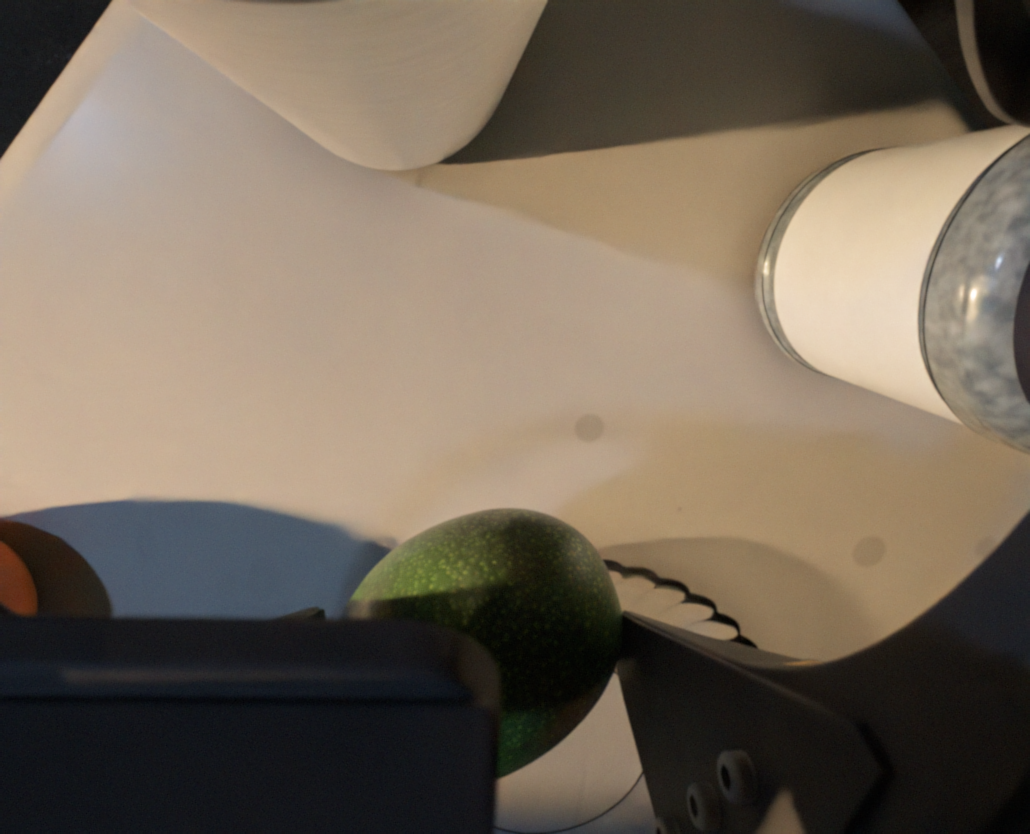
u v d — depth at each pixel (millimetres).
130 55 192
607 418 236
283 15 56
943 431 247
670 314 226
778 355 234
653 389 234
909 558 263
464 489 239
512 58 117
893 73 209
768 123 210
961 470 253
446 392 228
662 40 201
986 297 126
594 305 223
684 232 219
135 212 204
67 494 229
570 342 226
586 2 197
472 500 241
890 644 57
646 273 222
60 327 212
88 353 216
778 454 245
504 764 125
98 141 198
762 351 233
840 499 252
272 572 243
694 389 235
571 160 209
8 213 202
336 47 66
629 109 206
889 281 152
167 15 63
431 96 101
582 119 206
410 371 225
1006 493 257
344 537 241
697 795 92
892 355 158
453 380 227
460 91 107
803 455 246
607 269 220
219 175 203
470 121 152
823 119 211
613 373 231
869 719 60
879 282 156
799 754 70
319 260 212
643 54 202
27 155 199
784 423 241
